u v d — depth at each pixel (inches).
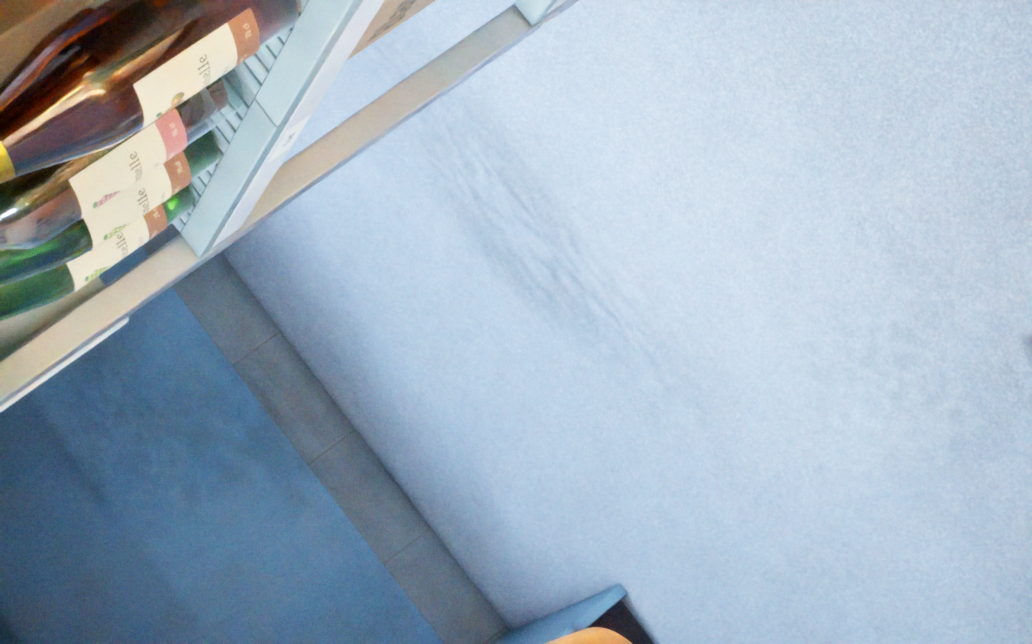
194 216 80.88
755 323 103.36
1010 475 93.85
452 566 154.48
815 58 87.70
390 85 119.15
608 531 130.82
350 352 147.21
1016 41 77.71
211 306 154.79
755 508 114.24
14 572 146.64
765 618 120.91
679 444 116.84
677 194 102.16
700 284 105.30
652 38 96.19
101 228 73.00
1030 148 80.48
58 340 81.23
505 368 128.83
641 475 122.74
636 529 127.50
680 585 127.22
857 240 92.77
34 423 149.53
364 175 128.71
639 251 108.13
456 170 118.82
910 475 100.29
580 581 138.83
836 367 99.95
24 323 82.53
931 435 96.96
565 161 108.74
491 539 146.81
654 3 94.48
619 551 131.27
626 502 126.41
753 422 109.07
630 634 135.00
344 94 124.43
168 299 154.12
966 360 91.52
